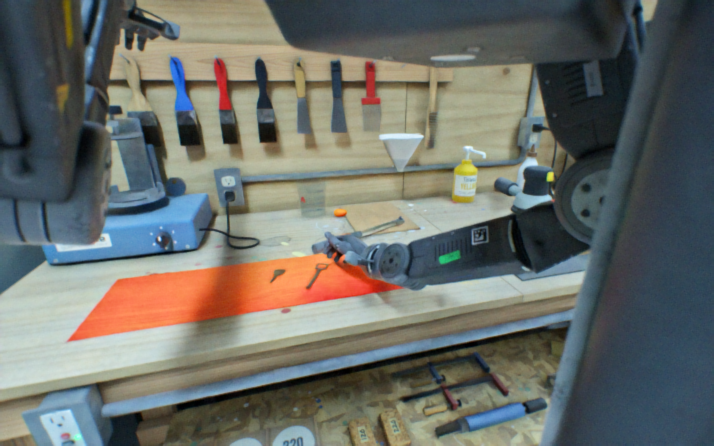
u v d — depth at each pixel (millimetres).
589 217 317
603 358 139
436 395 1153
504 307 648
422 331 613
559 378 193
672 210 108
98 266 731
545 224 359
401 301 600
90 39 296
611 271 137
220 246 824
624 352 129
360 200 1157
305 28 171
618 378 132
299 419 1071
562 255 354
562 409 197
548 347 1369
